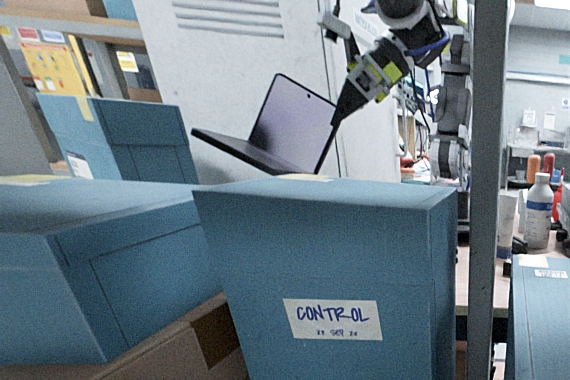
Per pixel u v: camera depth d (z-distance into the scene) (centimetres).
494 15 29.8
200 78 66.4
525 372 22.0
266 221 27.9
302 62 65.6
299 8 62.3
